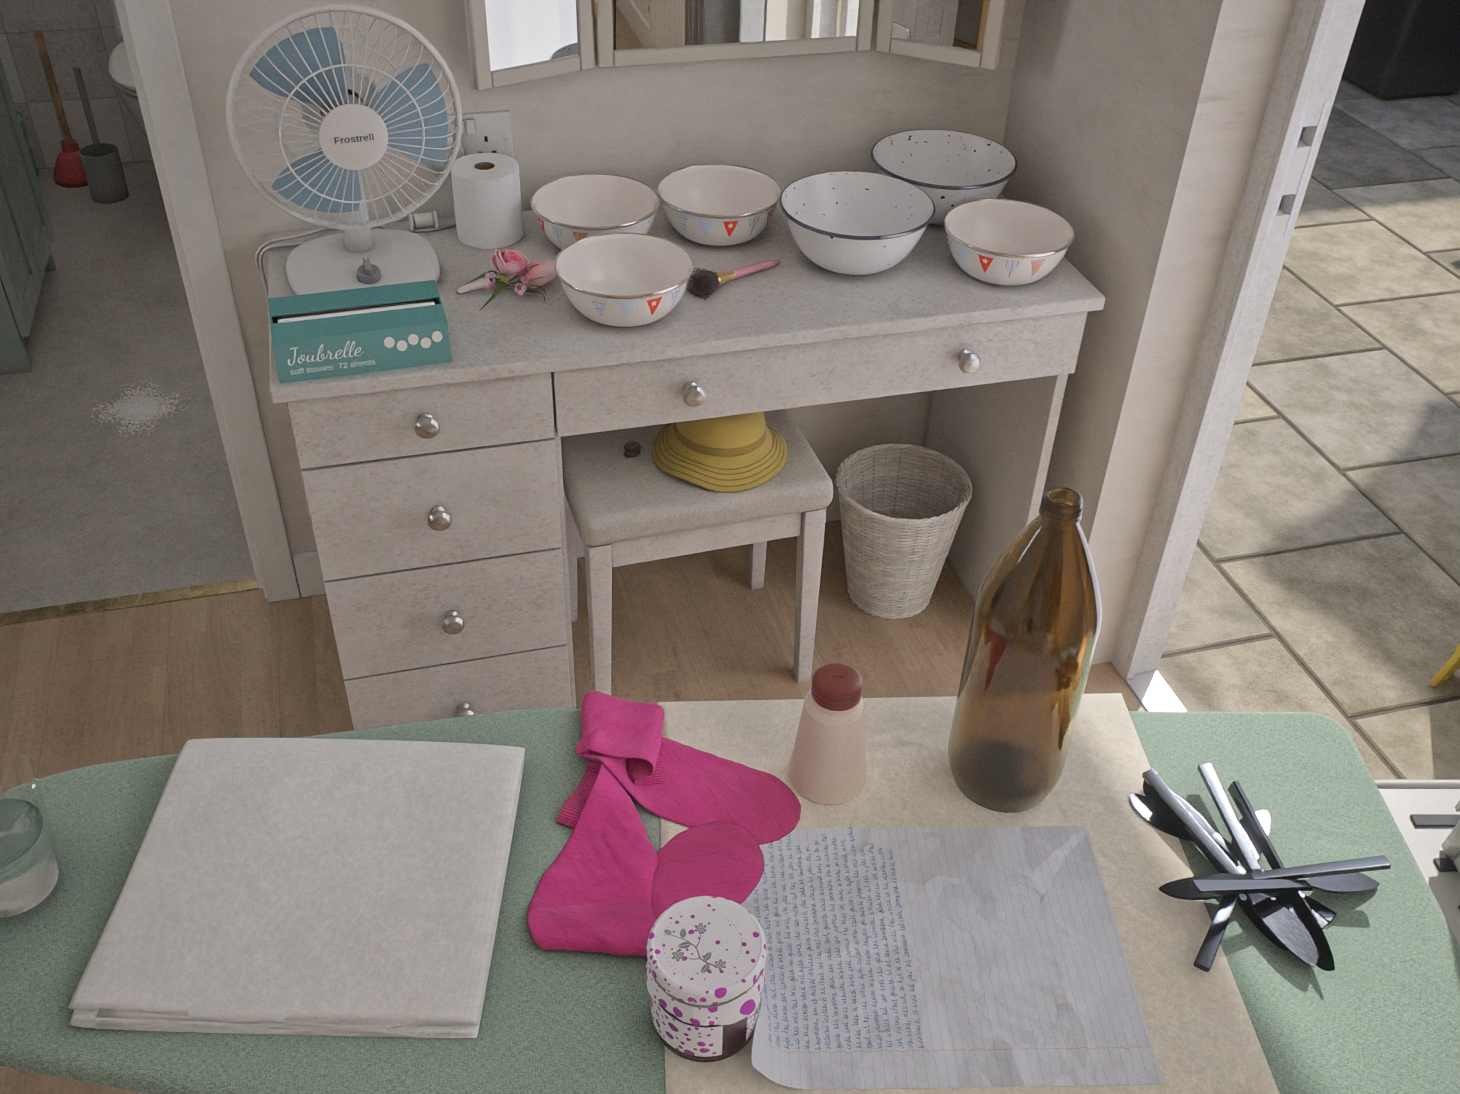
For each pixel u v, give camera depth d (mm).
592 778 1076
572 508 2140
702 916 874
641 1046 898
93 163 3844
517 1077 878
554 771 1084
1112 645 2502
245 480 2409
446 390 1873
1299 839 1052
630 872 997
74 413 3071
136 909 955
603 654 2269
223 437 2398
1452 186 4311
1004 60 2318
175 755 1087
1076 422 2298
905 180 2150
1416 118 4769
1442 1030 925
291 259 2018
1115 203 2080
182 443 2992
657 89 2188
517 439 1952
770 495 2159
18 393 3129
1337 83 1829
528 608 2152
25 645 2476
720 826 1038
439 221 2194
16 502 2808
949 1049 901
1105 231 2120
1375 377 3368
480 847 1002
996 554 2502
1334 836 1055
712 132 2257
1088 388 2242
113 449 2966
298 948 940
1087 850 1036
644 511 2108
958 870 1017
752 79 2220
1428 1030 925
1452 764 2350
